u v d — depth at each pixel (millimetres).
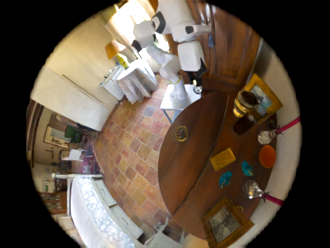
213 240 119
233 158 321
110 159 1650
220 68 709
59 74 615
